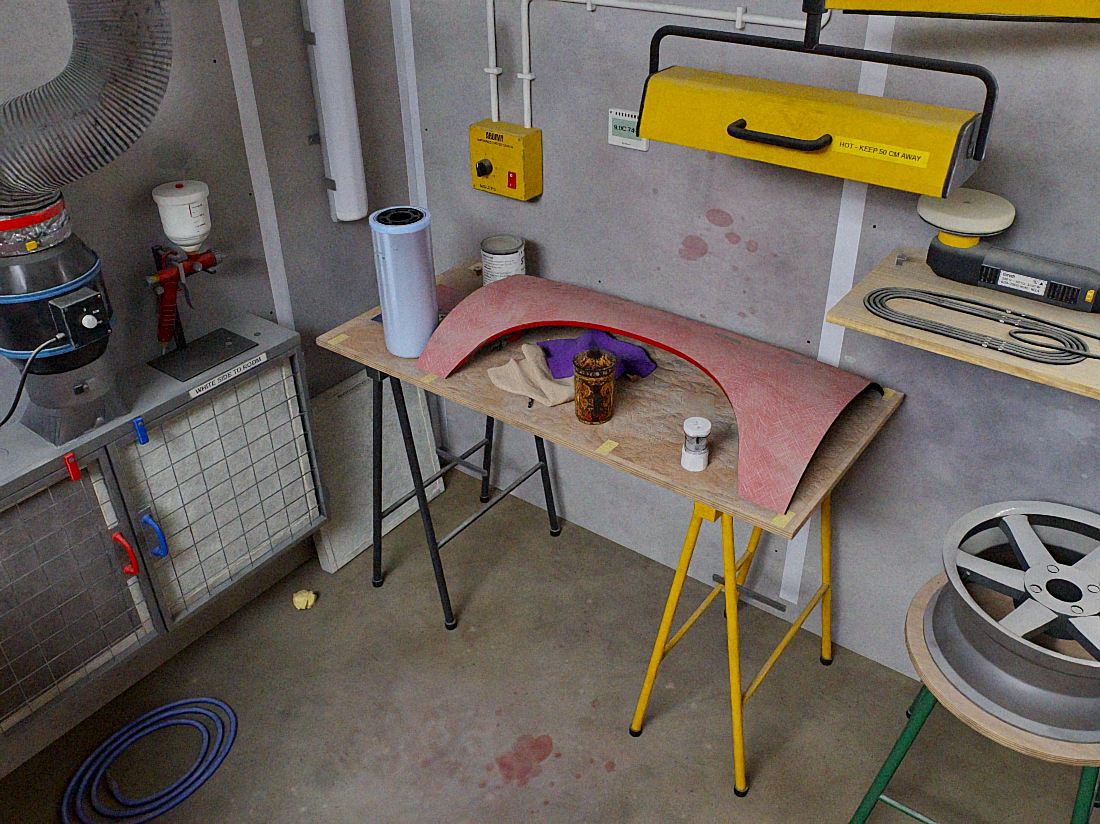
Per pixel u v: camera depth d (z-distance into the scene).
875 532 2.166
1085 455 1.787
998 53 1.571
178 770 2.104
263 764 2.116
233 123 2.048
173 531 2.074
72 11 1.485
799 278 1.994
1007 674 1.547
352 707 2.249
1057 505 1.741
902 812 1.985
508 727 2.194
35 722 1.898
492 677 2.321
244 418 2.139
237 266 2.178
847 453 1.756
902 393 1.930
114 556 1.971
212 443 2.087
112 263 1.923
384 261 1.953
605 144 2.140
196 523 2.123
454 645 2.411
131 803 2.019
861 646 2.345
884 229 1.832
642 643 2.406
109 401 1.807
